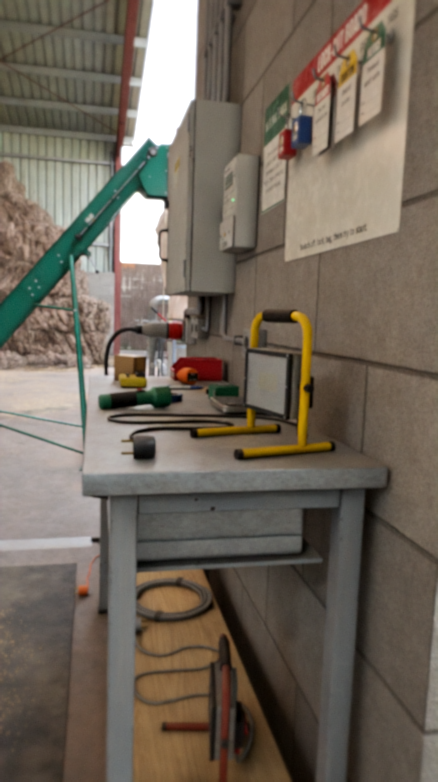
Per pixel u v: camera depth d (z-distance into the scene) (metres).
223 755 1.081
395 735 0.902
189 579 1.986
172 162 2.265
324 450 0.989
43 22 10.502
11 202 11.630
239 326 1.899
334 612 0.955
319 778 1.011
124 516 0.860
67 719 1.557
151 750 1.201
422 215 0.842
